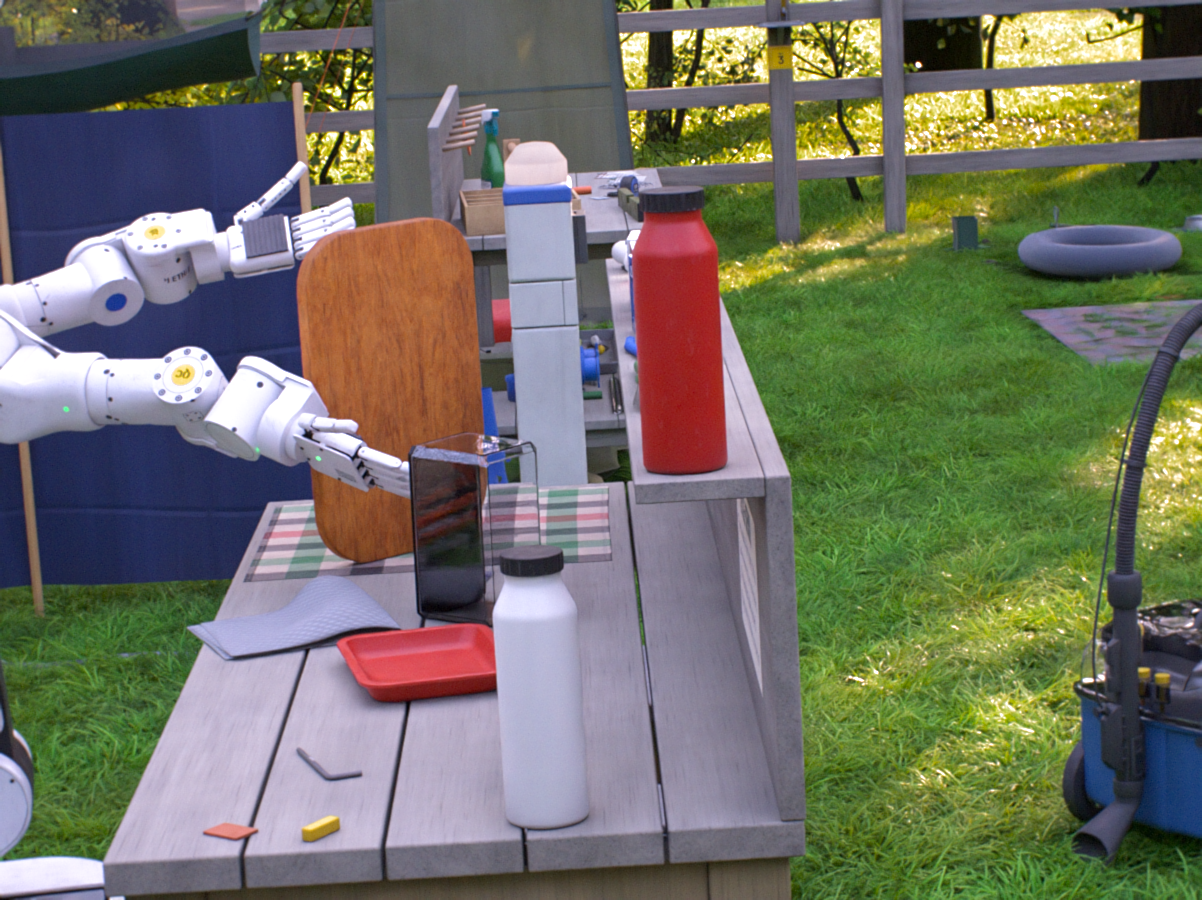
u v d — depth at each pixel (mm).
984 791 5369
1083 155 13284
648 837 2561
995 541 7083
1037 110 18940
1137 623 4870
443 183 7542
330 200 13260
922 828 5154
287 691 3070
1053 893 4738
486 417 7240
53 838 5393
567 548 3648
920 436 8652
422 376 3648
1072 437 8368
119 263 3976
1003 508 7582
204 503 7041
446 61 10966
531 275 6738
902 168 13185
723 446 2539
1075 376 9335
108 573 7066
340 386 3568
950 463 8128
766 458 2579
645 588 3424
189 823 2651
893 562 7059
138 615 7053
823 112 19507
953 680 5953
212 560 7055
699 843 2563
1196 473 7791
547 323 6759
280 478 7015
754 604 2774
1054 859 4903
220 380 3495
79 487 7038
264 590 3521
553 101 10988
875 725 5795
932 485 7983
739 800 2628
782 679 2538
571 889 2590
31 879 4015
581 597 3400
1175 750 4877
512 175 6761
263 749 2867
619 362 3131
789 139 13040
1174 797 4894
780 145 13044
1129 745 4893
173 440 7029
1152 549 7060
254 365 3464
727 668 3063
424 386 3652
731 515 3147
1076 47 24578
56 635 6818
